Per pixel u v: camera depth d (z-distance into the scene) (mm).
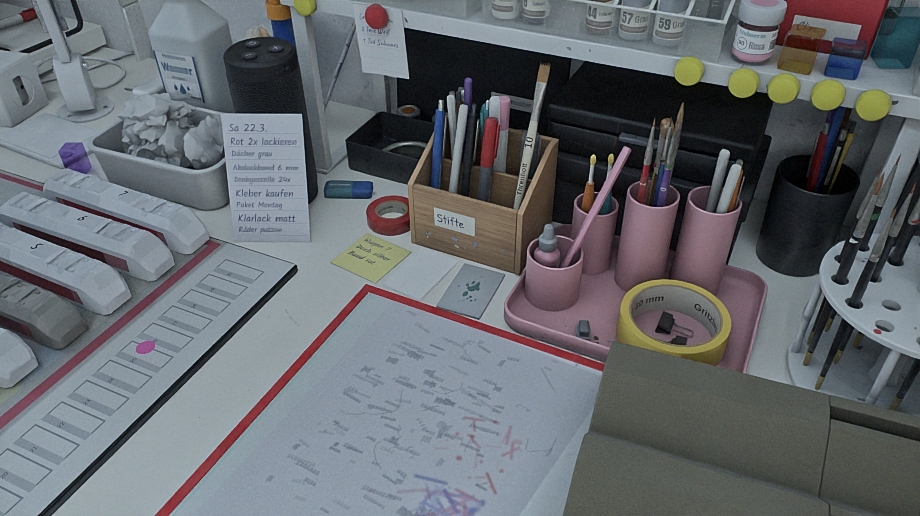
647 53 628
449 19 694
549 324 686
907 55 617
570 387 616
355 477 552
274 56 740
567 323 687
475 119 723
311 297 725
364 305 698
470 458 563
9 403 621
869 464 497
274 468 559
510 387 617
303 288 736
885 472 493
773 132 805
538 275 679
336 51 1009
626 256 699
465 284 733
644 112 721
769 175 835
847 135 675
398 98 981
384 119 942
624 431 535
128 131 849
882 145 730
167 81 928
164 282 738
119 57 1157
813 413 518
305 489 544
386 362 641
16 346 637
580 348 653
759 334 678
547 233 673
